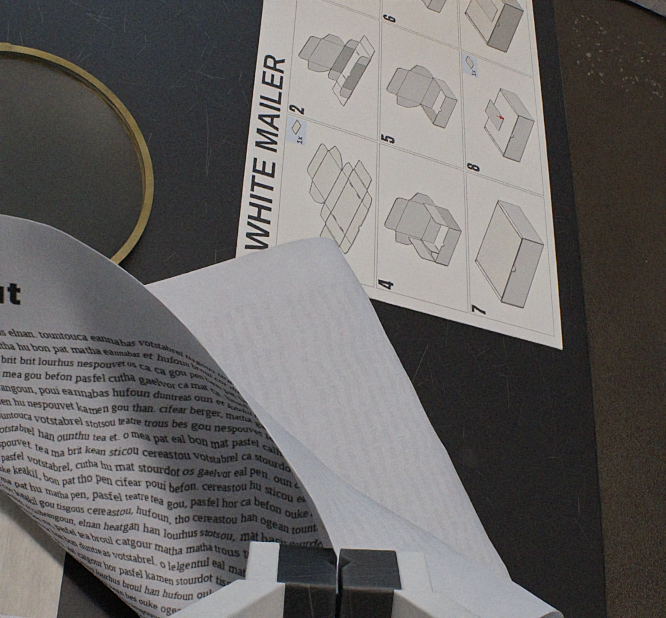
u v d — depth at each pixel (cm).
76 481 24.0
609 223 154.9
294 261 30.9
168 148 34.4
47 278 21.4
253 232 34.3
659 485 136.4
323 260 31.2
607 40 176.2
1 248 21.0
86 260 20.5
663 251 157.6
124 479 23.9
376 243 36.3
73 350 22.7
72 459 23.9
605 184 158.5
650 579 128.9
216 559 24.1
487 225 39.0
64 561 27.1
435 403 34.5
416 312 35.8
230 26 38.0
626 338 145.7
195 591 24.0
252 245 34.1
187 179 34.2
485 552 29.7
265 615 15.3
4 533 26.4
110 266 19.9
